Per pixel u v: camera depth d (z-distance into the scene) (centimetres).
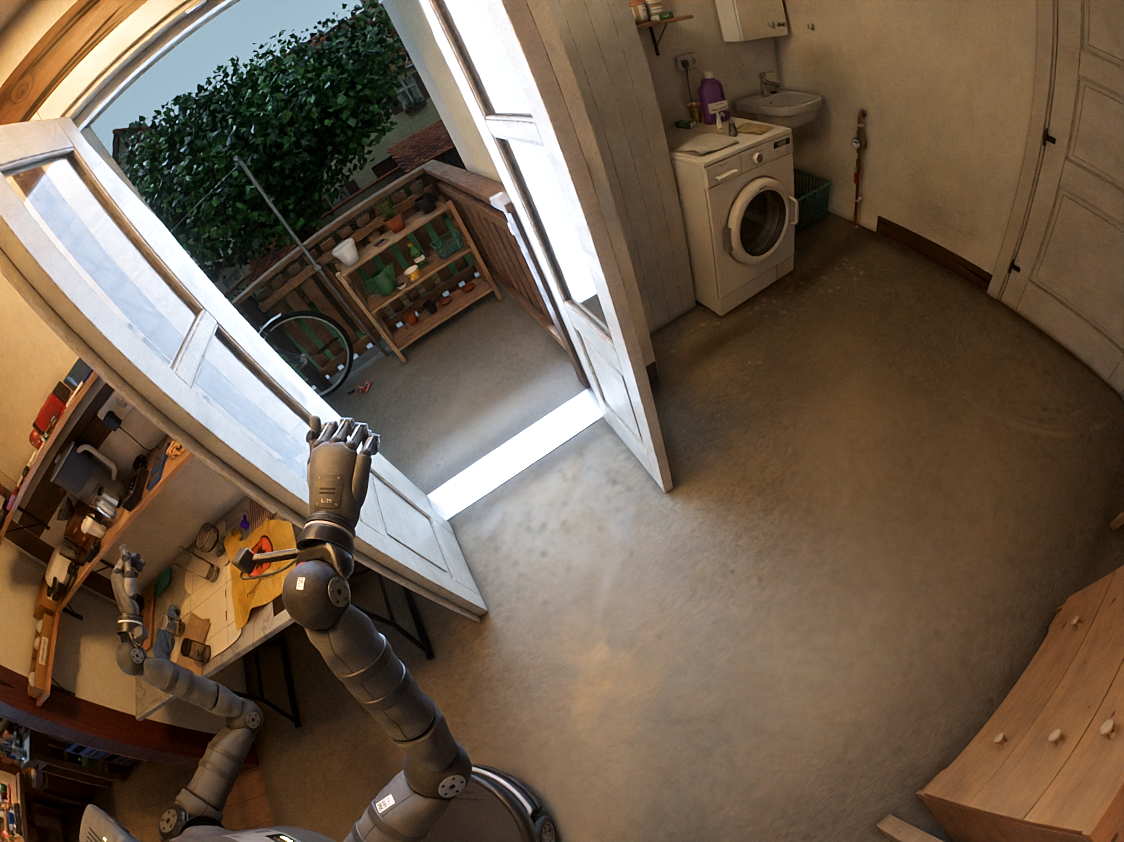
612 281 89.5
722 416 175.5
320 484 44.1
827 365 171.2
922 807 67.2
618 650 135.3
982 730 66.6
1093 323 97.6
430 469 212.9
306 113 555.0
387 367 283.5
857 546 125.6
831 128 187.9
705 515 153.5
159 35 41.3
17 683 51.6
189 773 140.7
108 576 111.1
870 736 89.2
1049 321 124.2
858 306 183.5
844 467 143.3
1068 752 28.3
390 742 135.6
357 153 638.6
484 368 245.3
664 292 203.1
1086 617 53.9
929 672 91.7
